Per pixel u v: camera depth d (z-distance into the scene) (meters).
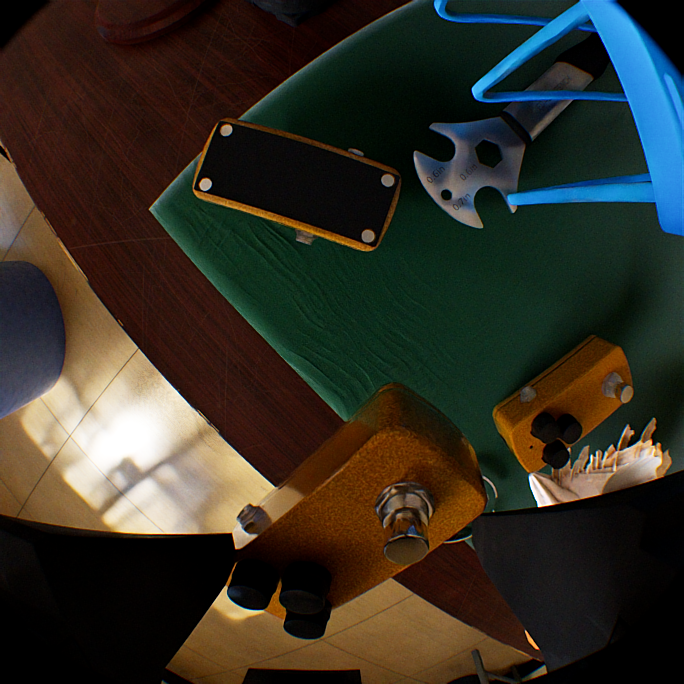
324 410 0.241
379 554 0.102
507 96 0.176
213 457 1.052
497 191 0.219
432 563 0.262
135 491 1.078
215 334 0.234
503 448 0.245
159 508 1.086
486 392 0.238
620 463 0.209
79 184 0.218
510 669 1.288
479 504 0.095
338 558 0.104
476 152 0.215
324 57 0.205
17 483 1.098
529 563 0.068
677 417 0.244
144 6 0.174
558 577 0.055
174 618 0.071
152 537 0.077
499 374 0.236
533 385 0.219
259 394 0.239
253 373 0.237
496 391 0.238
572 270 0.225
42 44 0.194
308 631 0.096
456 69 0.205
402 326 0.232
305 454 0.246
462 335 0.232
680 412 0.243
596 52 0.163
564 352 0.234
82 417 1.040
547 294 0.228
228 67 0.207
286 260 0.226
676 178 0.056
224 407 0.241
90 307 0.986
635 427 0.244
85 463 1.067
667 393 0.240
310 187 0.170
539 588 0.061
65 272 0.970
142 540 0.071
